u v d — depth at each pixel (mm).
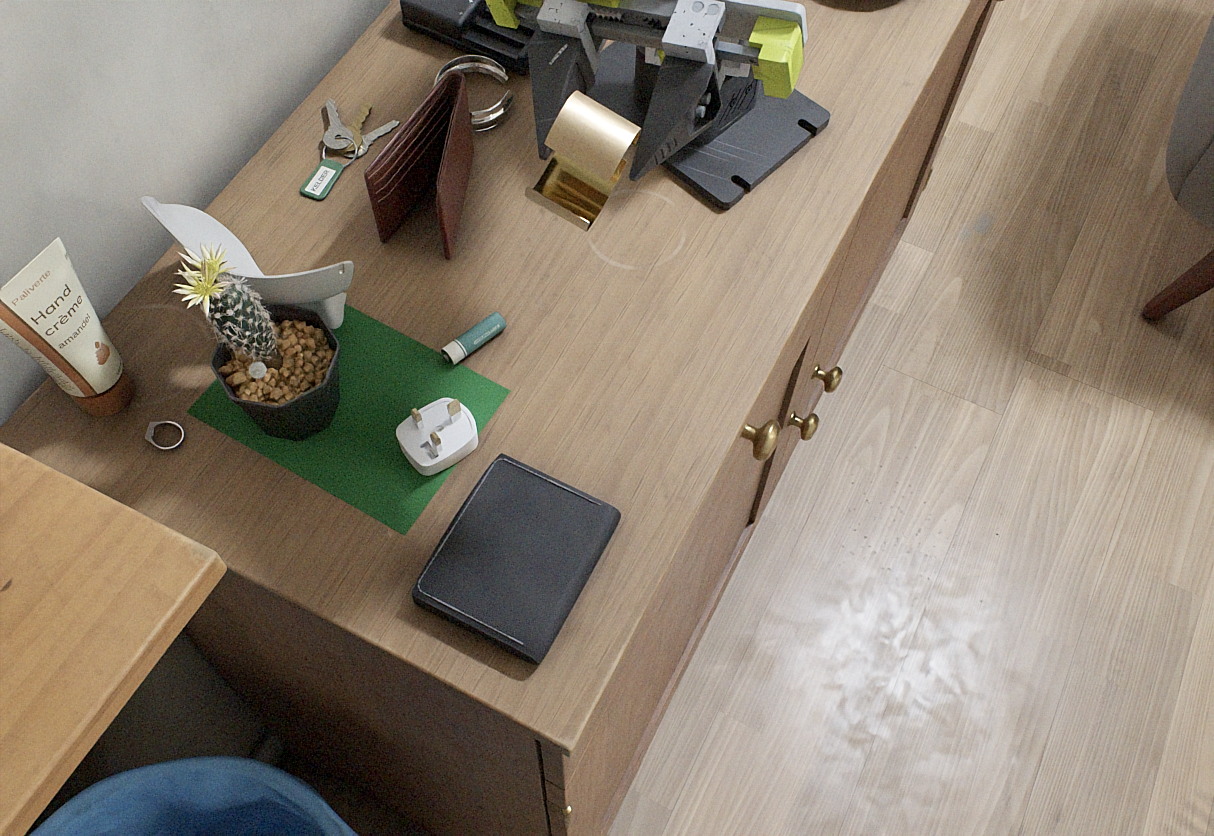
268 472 772
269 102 926
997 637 1621
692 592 1233
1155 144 2080
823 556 1675
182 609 565
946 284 1923
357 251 865
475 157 914
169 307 837
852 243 1144
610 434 791
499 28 969
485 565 723
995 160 2059
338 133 914
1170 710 1578
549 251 869
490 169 908
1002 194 2020
